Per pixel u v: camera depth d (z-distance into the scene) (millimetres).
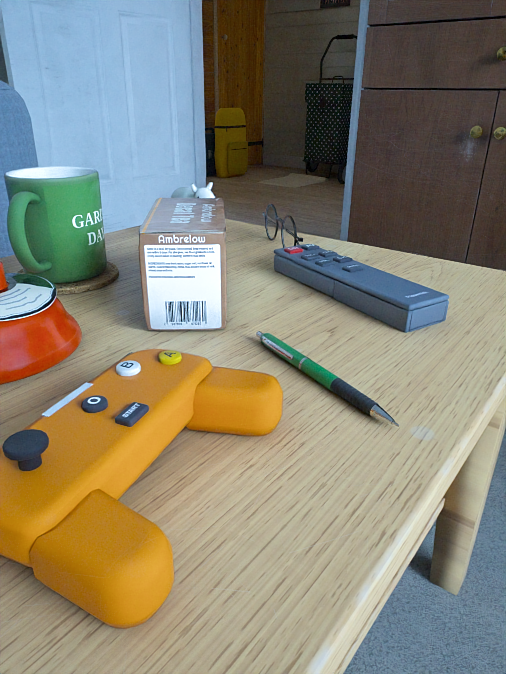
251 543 217
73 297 471
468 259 1506
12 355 328
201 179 2626
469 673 585
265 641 178
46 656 173
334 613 188
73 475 203
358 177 1627
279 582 199
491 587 687
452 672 586
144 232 371
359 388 331
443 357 371
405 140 1501
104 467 211
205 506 236
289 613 188
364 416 302
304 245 539
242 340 393
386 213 1611
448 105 1401
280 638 179
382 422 297
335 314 441
